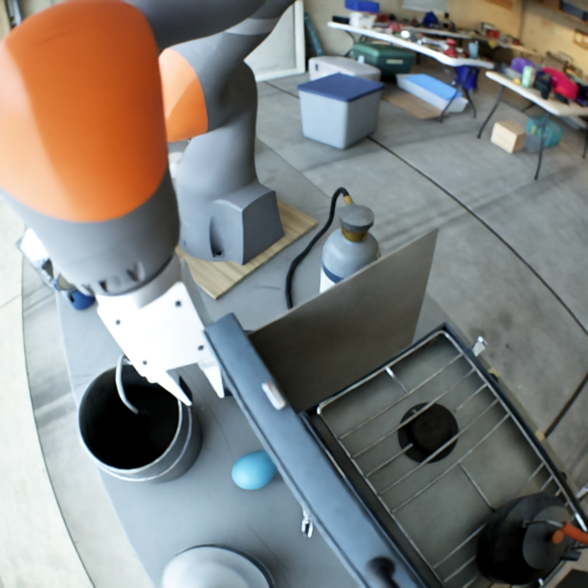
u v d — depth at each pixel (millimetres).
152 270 225
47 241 181
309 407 506
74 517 1057
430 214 1996
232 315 268
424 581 351
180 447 482
